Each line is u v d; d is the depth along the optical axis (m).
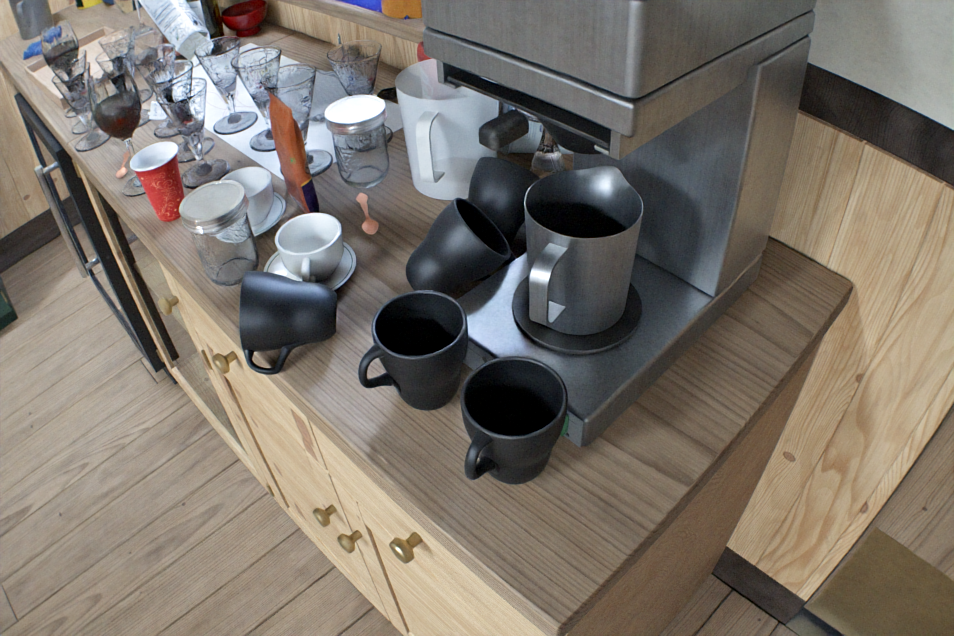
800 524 1.210
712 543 1.190
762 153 0.672
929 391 0.853
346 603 1.521
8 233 2.415
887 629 1.229
